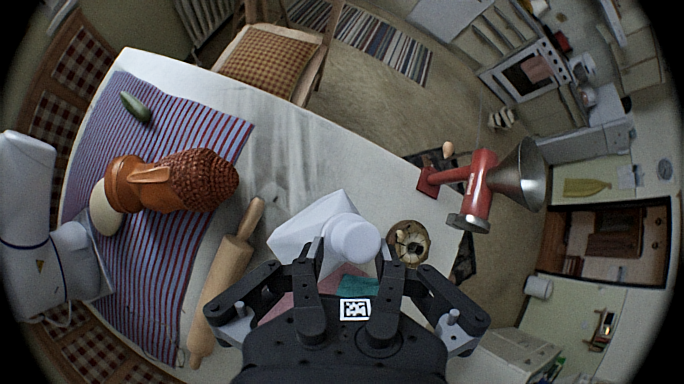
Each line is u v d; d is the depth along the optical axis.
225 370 0.275
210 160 0.250
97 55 0.267
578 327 0.675
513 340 1.000
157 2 0.423
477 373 0.762
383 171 0.394
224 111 0.331
